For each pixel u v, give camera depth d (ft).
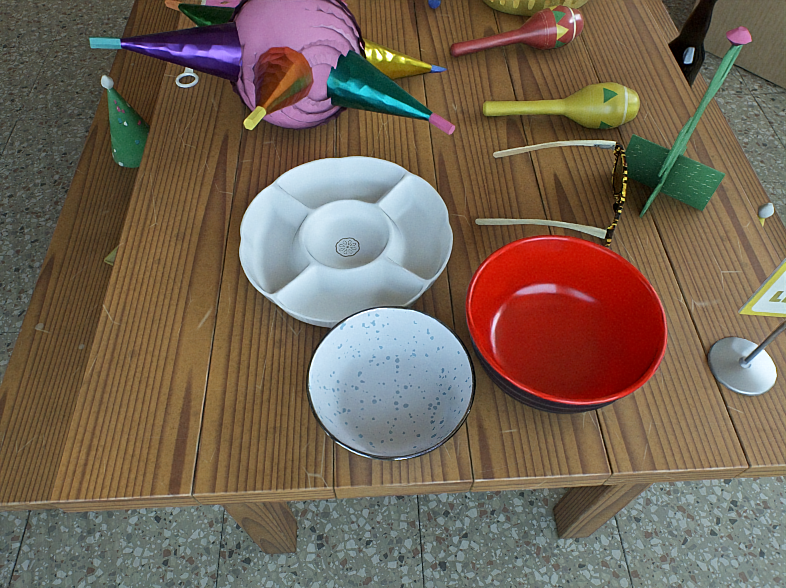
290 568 3.839
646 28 3.022
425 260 2.169
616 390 1.790
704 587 3.764
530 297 2.049
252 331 2.029
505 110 2.576
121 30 7.236
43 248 5.334
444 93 2.739
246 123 1.863
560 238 1.920
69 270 3.361
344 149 2.533
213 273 2.168
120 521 4.009
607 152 2.514
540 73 2.819
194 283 2.143
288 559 3.869
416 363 1.953
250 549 3.905
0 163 5.950
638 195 2.375
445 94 2.735
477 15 3.095
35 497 2.652
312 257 2.080
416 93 2.740
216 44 2.236
